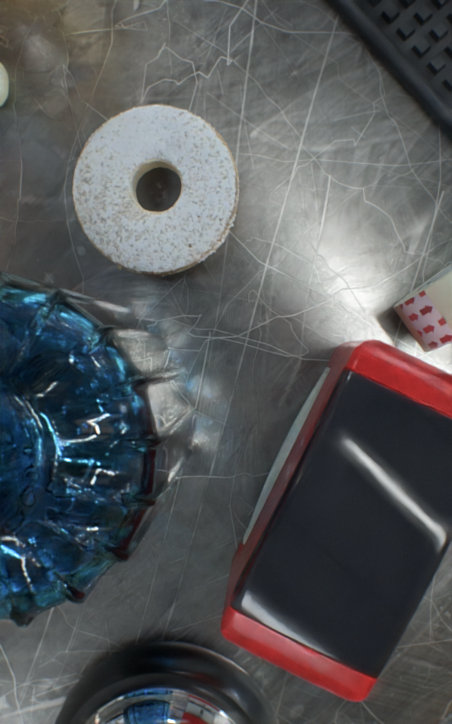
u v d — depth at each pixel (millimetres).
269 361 305
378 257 303
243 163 305
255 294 305
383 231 303
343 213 303
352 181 303
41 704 312
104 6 306
